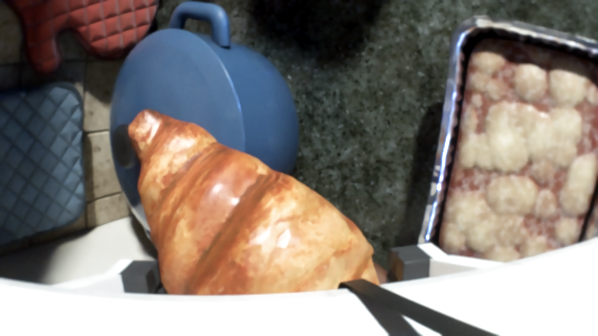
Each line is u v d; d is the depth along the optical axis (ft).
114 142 1.025
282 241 0.288
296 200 0.312
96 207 1.613
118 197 1.723
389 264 0.374
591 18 0.665
